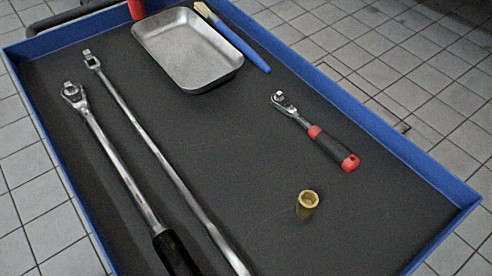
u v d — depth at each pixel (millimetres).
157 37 720
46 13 2234
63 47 711
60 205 1411
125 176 497
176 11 736
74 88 606
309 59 1971
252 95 630
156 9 790
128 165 537
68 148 556
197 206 476
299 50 2019
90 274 1247
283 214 489
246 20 720
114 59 689
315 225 479
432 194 509
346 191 511
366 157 548
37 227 1354
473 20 2209
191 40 714
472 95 1802
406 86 1841
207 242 463
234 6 731
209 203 498
